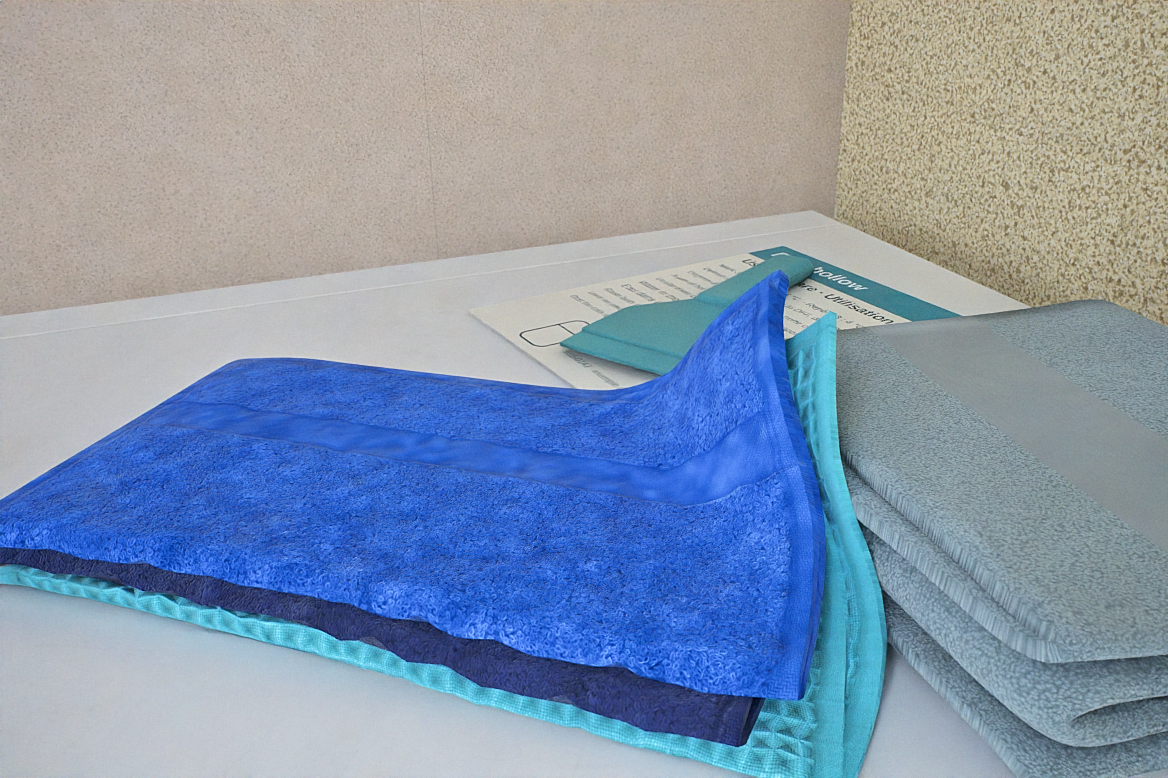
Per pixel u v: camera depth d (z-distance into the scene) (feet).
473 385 1.526
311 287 2.121
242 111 2.256
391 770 0.968
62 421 1.610
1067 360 1.387
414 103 2.373
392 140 2.385
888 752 0.977
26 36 2.077
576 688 0.996
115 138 2.192
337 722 1.024
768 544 1.107
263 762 0.980
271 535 1.179
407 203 2.447
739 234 2.381
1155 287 1.976
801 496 1.110
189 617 1.145
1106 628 0.884
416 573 1.109
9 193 2.162
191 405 1.488
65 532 1.197
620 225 2.653
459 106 2.410
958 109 2.372
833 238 2.342
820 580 1.066
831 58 2.691
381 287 2.118
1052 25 2.097
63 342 1.888
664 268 2.186
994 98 2.265
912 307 1.943
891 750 0.979
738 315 1.278
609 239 2.367
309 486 1.278
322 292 2.094
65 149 2.168
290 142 2.311
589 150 2.554
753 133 2.690
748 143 2.695
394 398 1.490
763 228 2.418
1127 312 1.513
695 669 0.982
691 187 2.683
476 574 1.109
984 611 0.931
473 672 1.031
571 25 2.433
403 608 1.072
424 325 1.930
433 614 1.060
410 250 2.489
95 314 2.008
